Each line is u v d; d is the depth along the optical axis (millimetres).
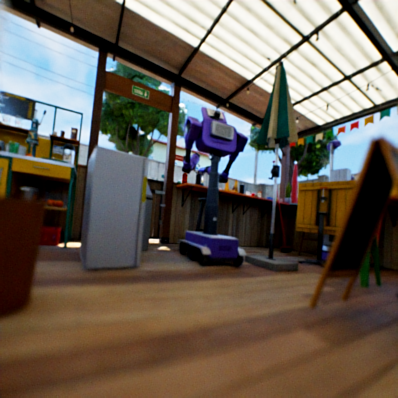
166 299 1056
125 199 1537
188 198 3497
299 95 3556
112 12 2541
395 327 954
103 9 2527
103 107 10023
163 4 2378
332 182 2655
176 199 3395
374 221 1158
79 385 476
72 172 2122
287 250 3682
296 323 914
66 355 571
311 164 8381
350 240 1095
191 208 3525
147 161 1632
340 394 521
